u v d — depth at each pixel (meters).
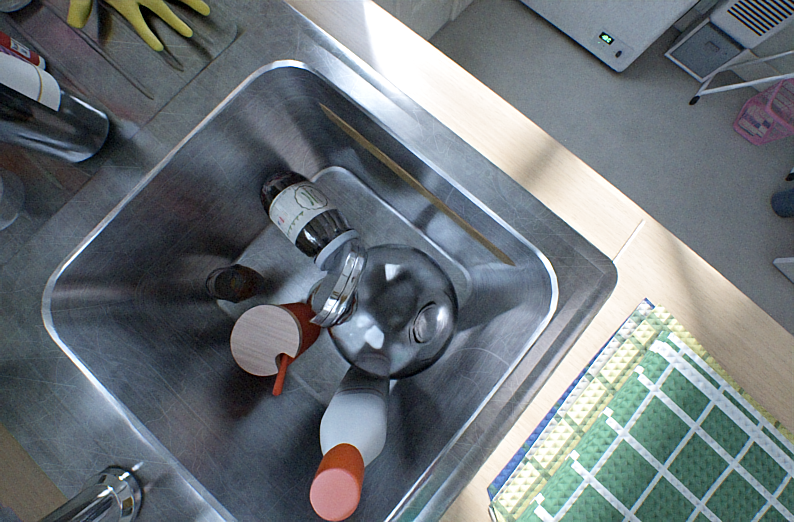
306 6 0.221
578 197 0.201
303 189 0.291
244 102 0.220
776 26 0.930
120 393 0.185
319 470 0.153
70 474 0.172
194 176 0.229
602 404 0.171
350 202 0.375
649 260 0.196
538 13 1.227
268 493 0.202
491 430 0.177
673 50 1.198
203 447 0.196
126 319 0.237
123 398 0.184
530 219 0.196
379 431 0.200
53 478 0.170
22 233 0.199
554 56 1.234
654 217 1.140
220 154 0.235
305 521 0.203
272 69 0.215
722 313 0.191
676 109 1.206
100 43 0.220
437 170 0.203
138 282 0.253
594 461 0.158
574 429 0.169
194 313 0.309
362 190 0.377
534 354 0.184
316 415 0.314
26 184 0.204
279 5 0.216
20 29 0.219
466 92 0.211
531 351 0.185
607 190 0.202
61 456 0.174
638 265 0.195
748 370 0.186
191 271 0.307
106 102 0.213
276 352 0.258
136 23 0.202
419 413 0.243
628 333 0.182
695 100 1.181
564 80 1.219
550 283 0.196
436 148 0.203
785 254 1.123
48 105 0.167
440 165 0.201
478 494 0.175
